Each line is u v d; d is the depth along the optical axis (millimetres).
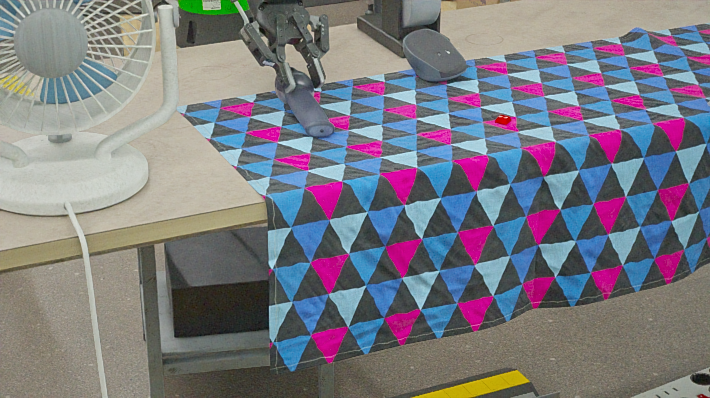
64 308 3026
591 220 1978
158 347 2544
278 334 1842
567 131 1969
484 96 2094
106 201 1748
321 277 1837
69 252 1688
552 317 2980
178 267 2642
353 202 1816
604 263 2014
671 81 2148
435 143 1932
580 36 2345
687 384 2667
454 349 2866
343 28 2389
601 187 1965
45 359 2838
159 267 3193
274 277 1808
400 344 1932
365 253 1852
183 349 2575
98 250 1702
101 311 3013
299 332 1854
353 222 1826
